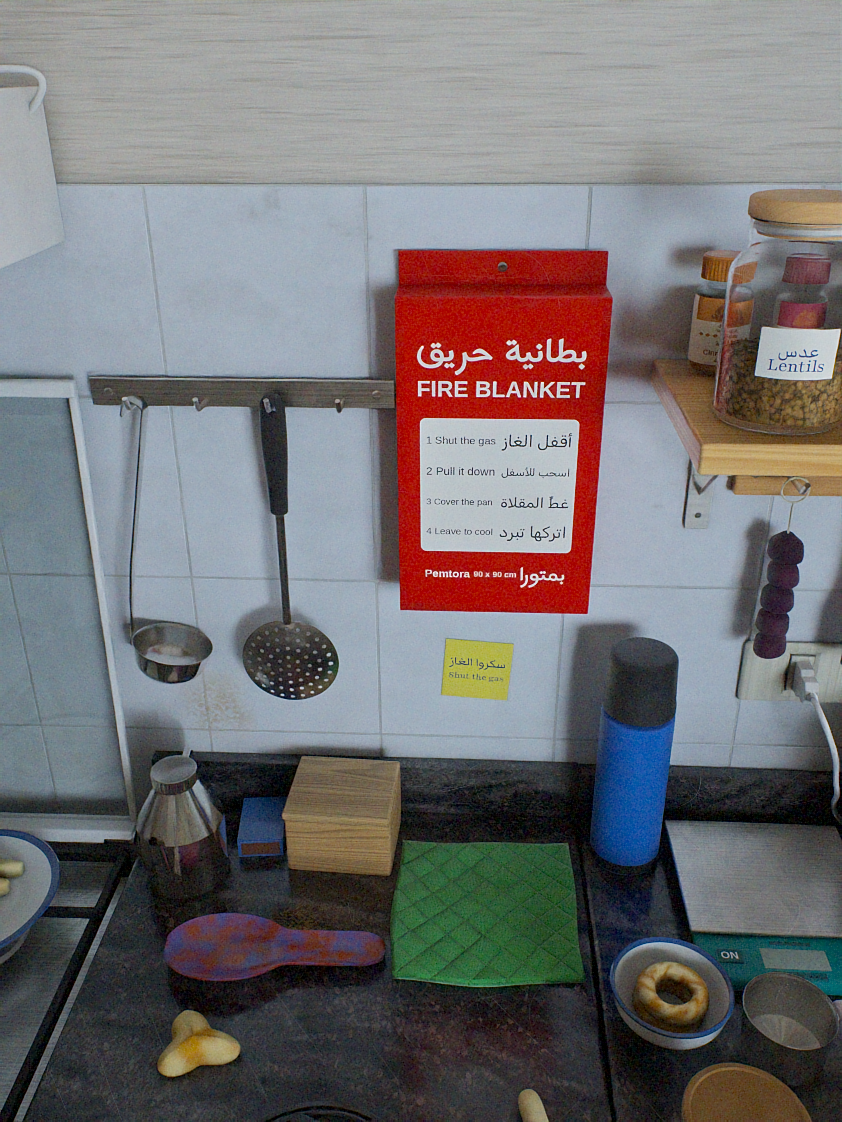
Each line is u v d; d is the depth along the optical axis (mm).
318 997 963
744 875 1065
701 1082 765
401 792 1183
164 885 1067
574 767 1164
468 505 965
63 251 944
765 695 1109
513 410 921
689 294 930
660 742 1025
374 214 914
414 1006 953
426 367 907
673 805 1167
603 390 908
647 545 1046
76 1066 900
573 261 911
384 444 1012
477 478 952
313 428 1008
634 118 874
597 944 1019
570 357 896
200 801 1057
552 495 956
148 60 875
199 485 1043
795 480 963
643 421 987
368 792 1100
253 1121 833
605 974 985
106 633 1081
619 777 1047
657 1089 876
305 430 1010
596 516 1034
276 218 920
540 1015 943
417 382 914
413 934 1022
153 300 960
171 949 999
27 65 882
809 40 841
